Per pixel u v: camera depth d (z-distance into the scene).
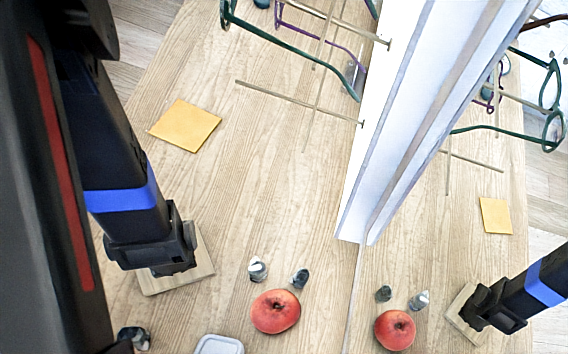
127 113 0.565
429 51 0.263
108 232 0.348
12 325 0.144
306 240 0.607
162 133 0.571
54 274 0.151
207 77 0.641
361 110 0.654
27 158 0.148
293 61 0.729
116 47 0.239
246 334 0.521
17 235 0.145
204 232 0.548
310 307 0.571
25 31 0.158
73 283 0.159
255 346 0.520
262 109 0.662
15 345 0.145
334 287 0.598
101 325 0.178
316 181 0.654
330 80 0.750
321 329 0.565
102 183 0.299
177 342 0.484
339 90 0.749
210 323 0.508
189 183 0.564
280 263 0.577
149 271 0.490
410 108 0.315
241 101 0.651
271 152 0.639
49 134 0.165
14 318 0.145
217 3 0.706
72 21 0.192
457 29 0.246
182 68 0.629
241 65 0.678
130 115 0.566
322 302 0.581
